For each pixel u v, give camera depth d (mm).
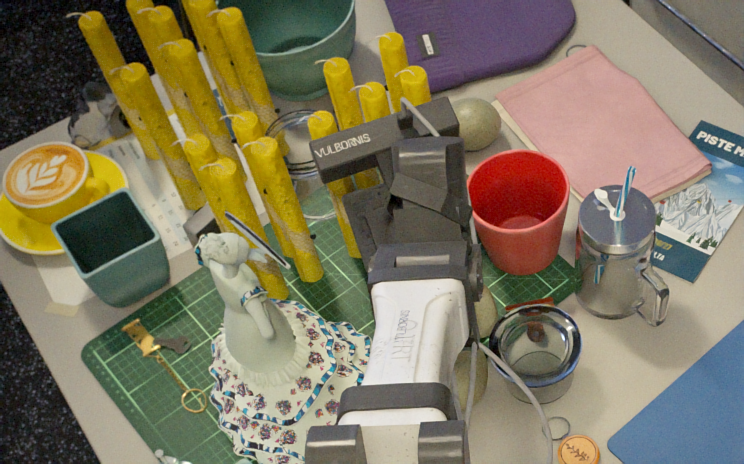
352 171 958
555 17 1384
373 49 1399
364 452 661
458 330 793
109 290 1158
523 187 1202
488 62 1351
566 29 1378
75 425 2002
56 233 1157
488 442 1101
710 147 1279
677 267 1194
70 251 1158
